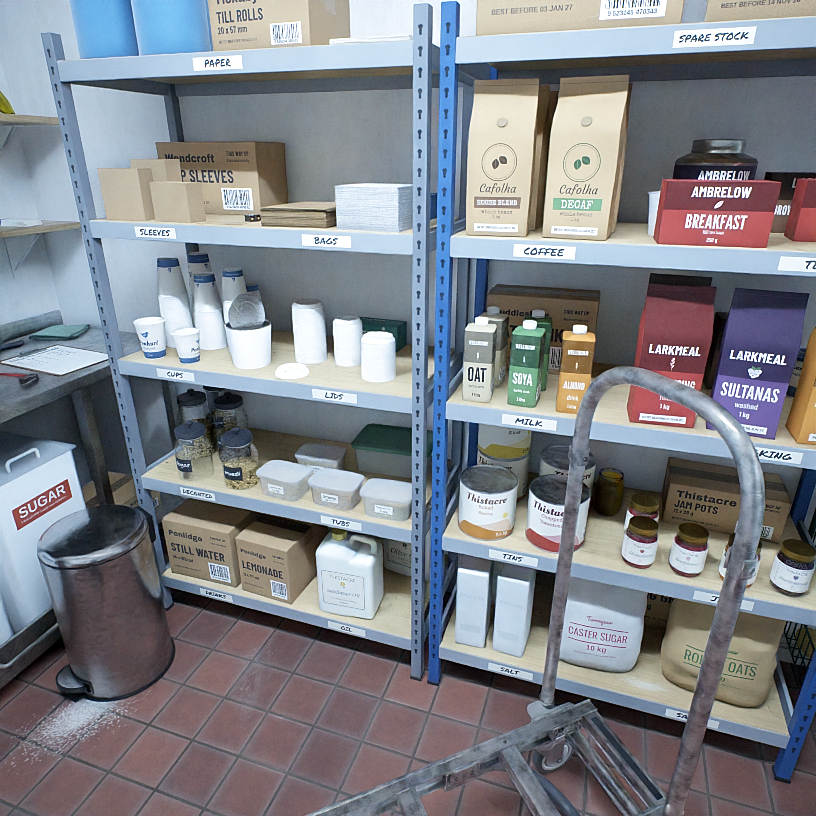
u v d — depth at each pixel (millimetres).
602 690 1661
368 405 1559
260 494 1841
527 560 1579
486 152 1255
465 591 1722
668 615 1832
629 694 1640
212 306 1832
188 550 2041
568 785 1568
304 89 1737
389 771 1602
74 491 1948
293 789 1556
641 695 1637
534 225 1412
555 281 1747
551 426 1415
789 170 1467
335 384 1595
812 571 1385
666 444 1342
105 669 1764
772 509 1580
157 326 1751
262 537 1947
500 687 1856
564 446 1818
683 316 1276
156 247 2157
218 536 1971
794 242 1235
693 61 1393
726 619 918
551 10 1130
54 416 2462
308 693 1834
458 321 1831
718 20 1064
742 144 1343
